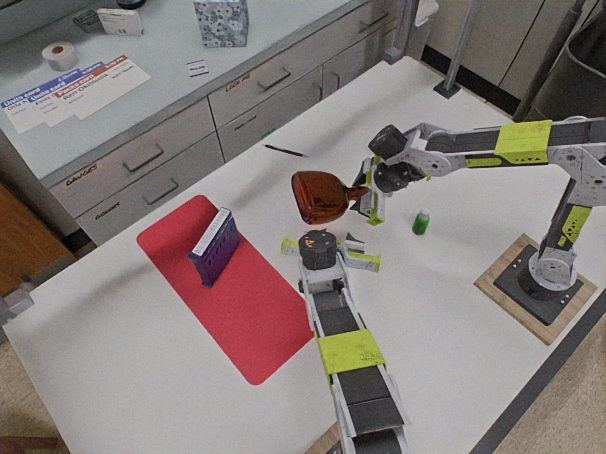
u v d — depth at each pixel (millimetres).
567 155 650
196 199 1154
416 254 1062
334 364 520
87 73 1116
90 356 947
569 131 664
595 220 1103
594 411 1523
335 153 1233
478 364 924
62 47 1117
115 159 1085
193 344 957
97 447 855
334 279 719
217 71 1116
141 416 883
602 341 1649
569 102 1496
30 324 987
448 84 1323
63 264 1624
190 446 853
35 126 1027
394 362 929
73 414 887
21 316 998
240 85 1218
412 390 899
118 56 1154
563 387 1566
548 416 1517
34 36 1205
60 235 1789
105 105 1057
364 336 566
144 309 1001
